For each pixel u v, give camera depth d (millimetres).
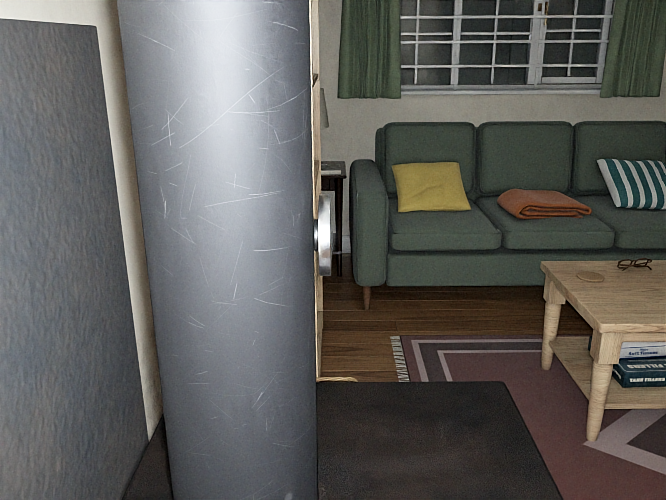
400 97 3383
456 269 2824
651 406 1913
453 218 2876
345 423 739
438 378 2319
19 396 666
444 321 2810
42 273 720
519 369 2380
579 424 2034
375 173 3085
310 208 454
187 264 415
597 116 3494
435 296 3089
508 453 684
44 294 725
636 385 1999
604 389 1873
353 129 3512
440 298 3064
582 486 1749
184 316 430
